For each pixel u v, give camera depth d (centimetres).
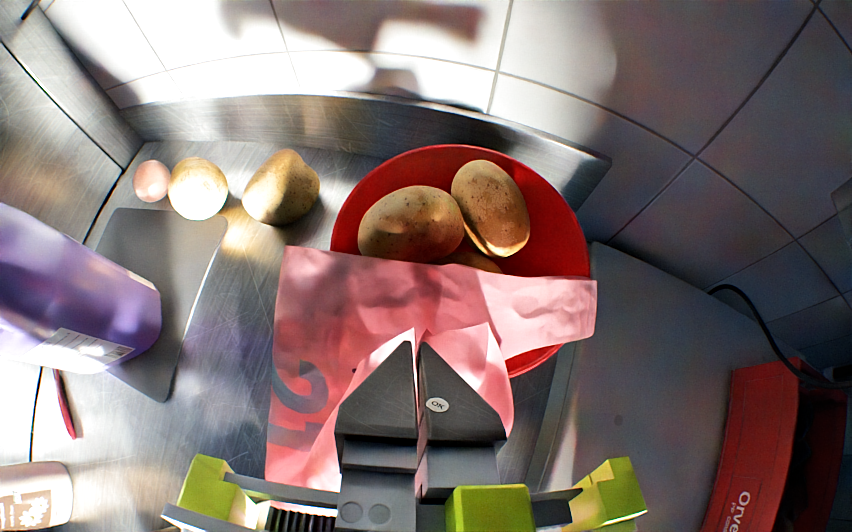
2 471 13.8
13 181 17.8
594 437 26.7
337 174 34.3
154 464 26.3
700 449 24.9
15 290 11.1
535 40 16.1
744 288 27.9
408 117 27.2
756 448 18.3
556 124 23.0
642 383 27.7
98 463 26.1
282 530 9.1
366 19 18.0
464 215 23.6
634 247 34.0
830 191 8.1
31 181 21.1
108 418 27.7
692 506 23.1
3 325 11.6
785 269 19.8
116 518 24.2
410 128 28.7
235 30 19.6
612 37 12.9
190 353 29.5
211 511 7.8
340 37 20.2
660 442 25.8
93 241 34.9
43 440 26.5
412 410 10.1
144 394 27.9
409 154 25.5
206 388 28.5
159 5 14.8
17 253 10.9
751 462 18.3
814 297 18.4
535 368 27.9
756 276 24.6
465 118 25.3
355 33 19.6
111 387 28.7
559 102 20.7
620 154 22.6
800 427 18.1
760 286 25.4
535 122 23.8
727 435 23.7
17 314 12.0
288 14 18.0
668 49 11.2
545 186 24.5
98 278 20.2
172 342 29.4
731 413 24.2
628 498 7.7
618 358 28.6
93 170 32.1
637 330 29.2
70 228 31.4
